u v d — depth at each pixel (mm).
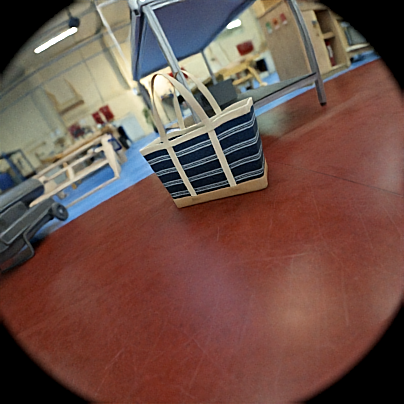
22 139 6547
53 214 1665
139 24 969
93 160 6866
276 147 1029
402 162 514
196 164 765
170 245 702
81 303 634
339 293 333
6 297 931
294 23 1784
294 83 1179
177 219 841
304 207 566
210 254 576
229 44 7457
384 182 492
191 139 728
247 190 763
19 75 5824
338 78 1876
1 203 1307
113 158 2418
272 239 520
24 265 1236
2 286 1098
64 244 1216
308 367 261
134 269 674
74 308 625
